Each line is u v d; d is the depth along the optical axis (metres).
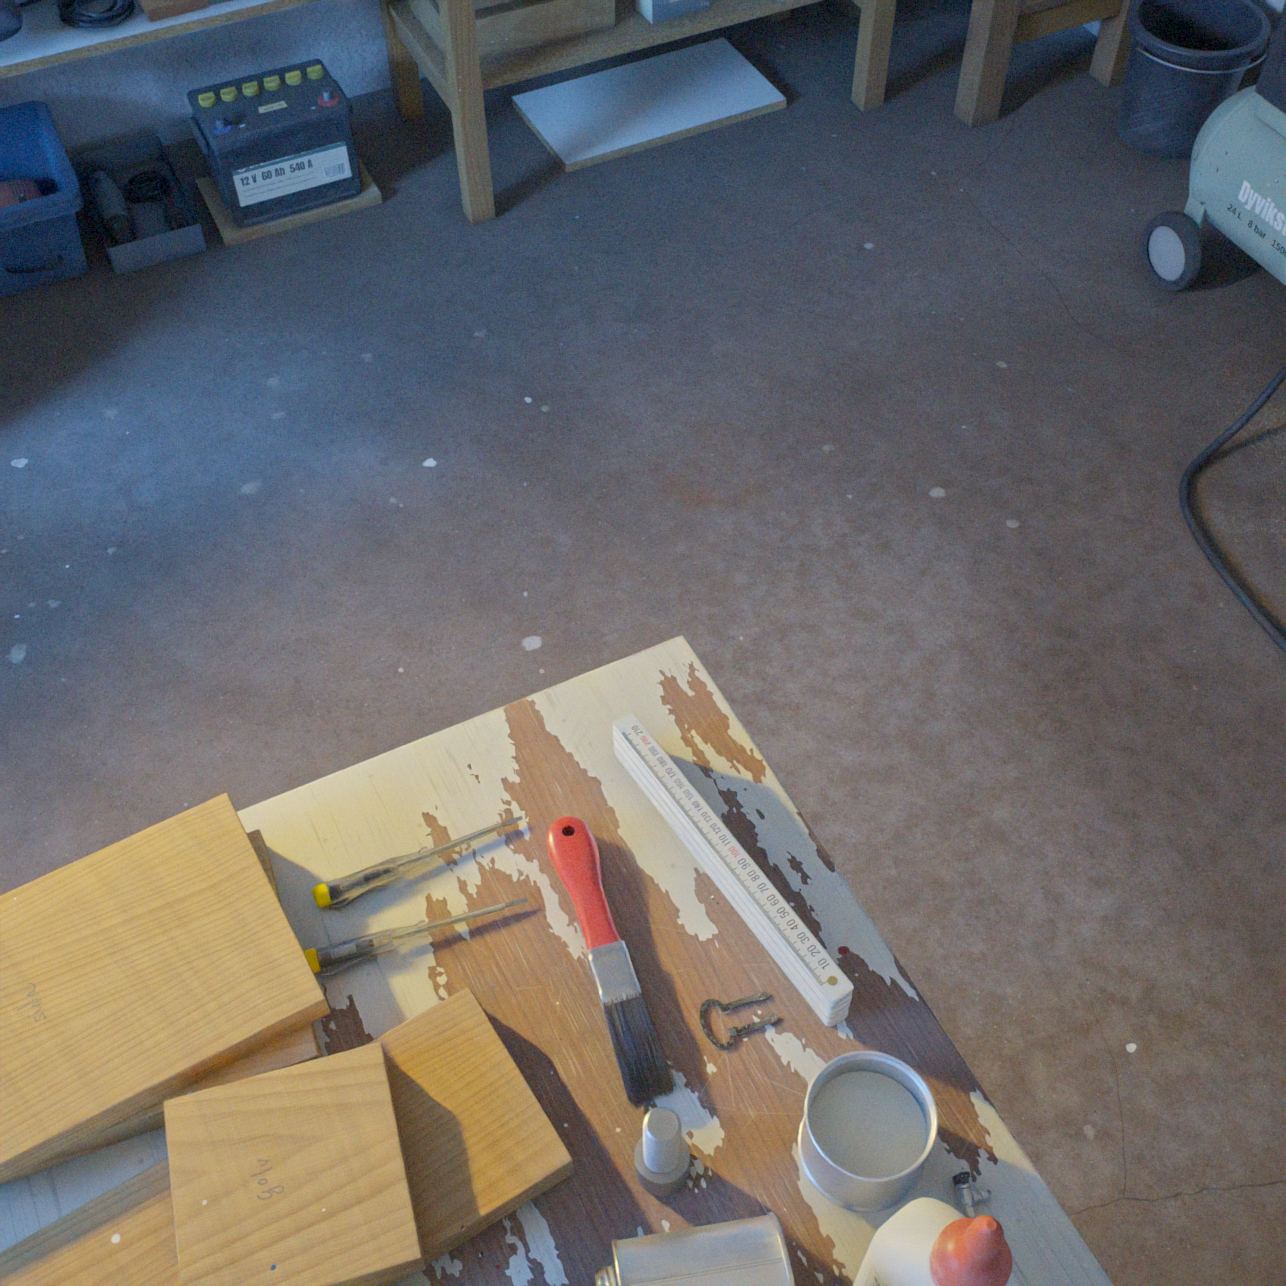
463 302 2.451
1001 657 1.964
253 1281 0.737
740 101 2.781
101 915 0.867
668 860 0.929
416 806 0.958
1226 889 1.742
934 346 2.360
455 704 1.932
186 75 2.680
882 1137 0.788
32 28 2.291
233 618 2.031
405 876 0.926
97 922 0.865
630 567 2.077
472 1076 0.823
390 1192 0.764
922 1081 0.785
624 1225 0.790
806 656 1.972
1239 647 1.968
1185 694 1.921
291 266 2.520
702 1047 0.852
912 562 2.073
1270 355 2.332
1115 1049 1.621
